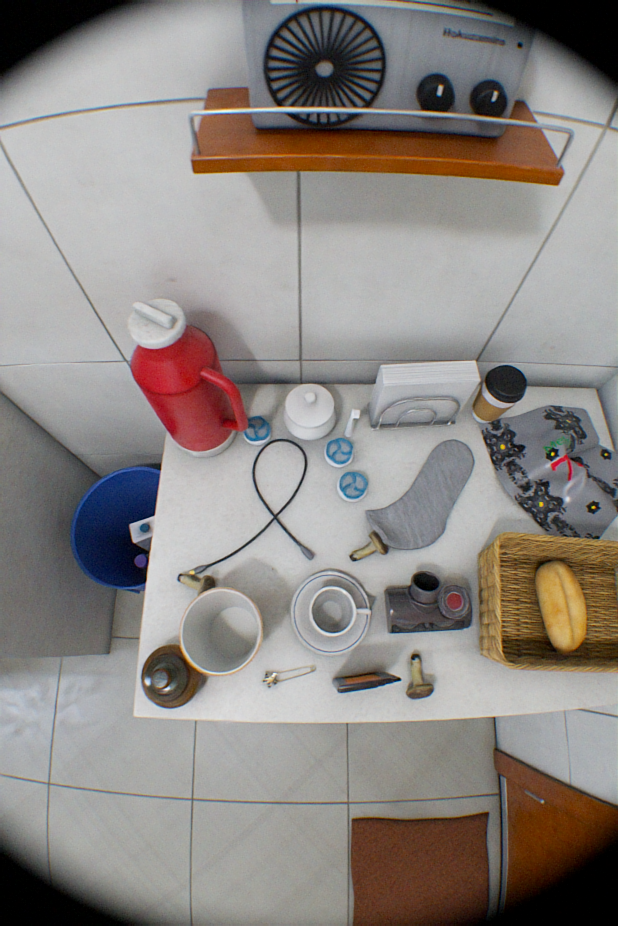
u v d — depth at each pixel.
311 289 0.573
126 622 1.316
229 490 0.692
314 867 1.058
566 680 0.580
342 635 0.603
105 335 0.657
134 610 1.331
